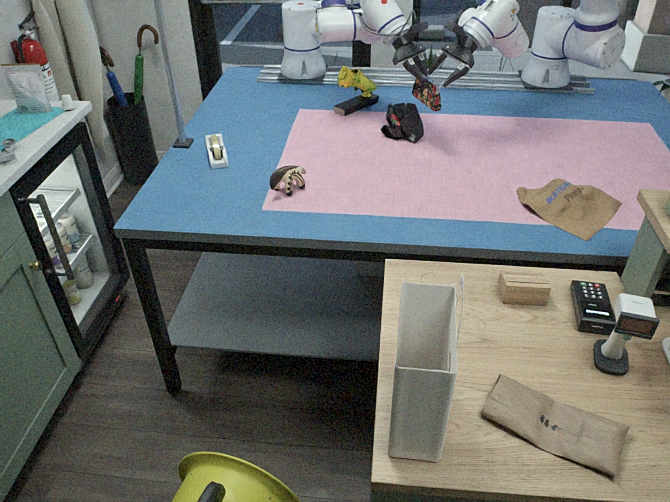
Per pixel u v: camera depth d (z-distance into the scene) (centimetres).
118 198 319.5
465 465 103.8
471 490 100.1
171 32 299.2
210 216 167.4
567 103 229.4
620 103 229.4
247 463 142.2
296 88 243.5
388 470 103.2
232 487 140.4
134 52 308.0
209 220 165.7
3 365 167.0
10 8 231.3
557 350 125.6
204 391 212.5
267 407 206.6
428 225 162.7
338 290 221.4
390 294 140.8
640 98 233.5
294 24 233.2
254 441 195.5
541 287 133.5
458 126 212.7
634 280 135.9
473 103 229.6
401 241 156.8
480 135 206.7
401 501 107.4
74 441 195.5
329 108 226.8
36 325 182.6
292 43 238.5
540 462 104.0
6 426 169.6
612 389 116.9
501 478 101.6
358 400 208.7
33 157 171.6
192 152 198.8
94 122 280.5
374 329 204.6
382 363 123.3
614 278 144.6
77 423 201.4
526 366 122.1
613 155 194.4
